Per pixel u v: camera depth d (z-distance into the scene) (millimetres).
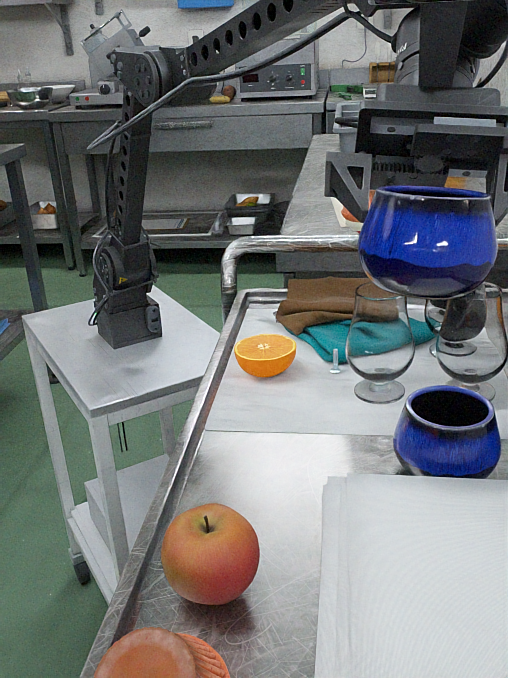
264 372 753
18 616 1580
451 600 423
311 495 579
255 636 449
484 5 437
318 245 960
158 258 3995
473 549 462
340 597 431
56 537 1822
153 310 1217
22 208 2331
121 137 999
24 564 1735
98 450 1055
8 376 2701
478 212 413
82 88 3972
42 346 1248
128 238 1113
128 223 1090
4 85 4025
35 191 4314
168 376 1107
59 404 2476
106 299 1162
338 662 387
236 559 440
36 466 2127
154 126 3318
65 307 1409
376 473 602
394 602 424
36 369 1411
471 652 387
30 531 1849
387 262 424
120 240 1117
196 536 447
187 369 1126
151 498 1442
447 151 460
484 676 373
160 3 3743
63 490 1547
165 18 3773
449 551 461
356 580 442
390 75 3692
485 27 448
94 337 1263
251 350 768
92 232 3840
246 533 456
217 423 690
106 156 4096
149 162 4136
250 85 3307
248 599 478
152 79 815
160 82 820
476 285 431
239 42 687
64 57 3935
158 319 1223
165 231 3784
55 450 1500
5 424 2367
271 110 3235
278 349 765
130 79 866
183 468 617
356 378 761
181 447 630
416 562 453
